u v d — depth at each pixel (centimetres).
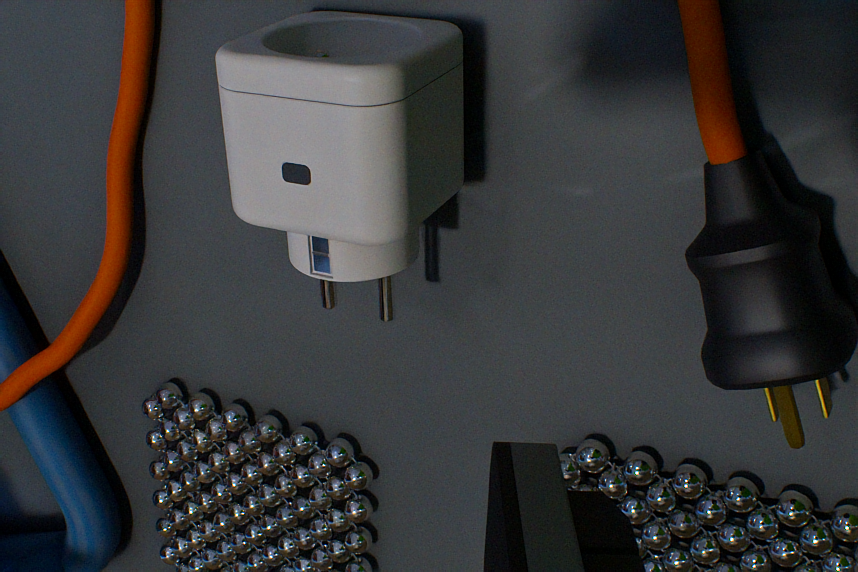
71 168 36.6
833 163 25.1
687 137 26.4
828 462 28.6
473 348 32.2
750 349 24.3
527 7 26.8
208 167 33.8
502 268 30.5
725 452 29.9
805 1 23.9
